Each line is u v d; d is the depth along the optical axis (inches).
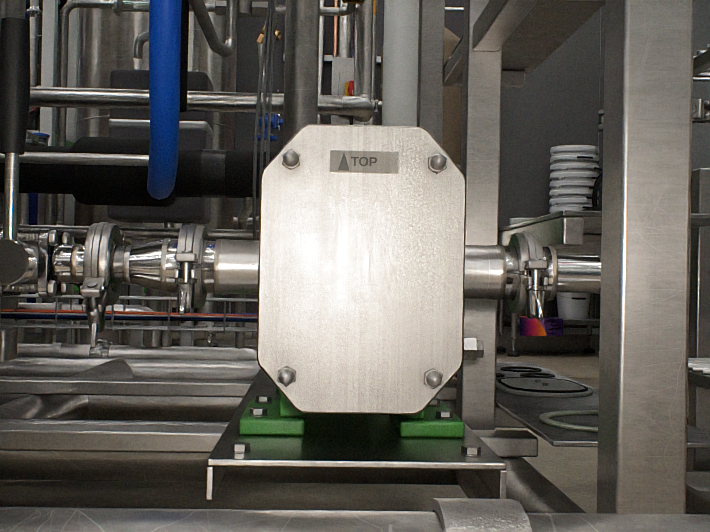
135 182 72.27
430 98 64.35
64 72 85.67
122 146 72.65
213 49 62.60
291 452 29.22
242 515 11.07
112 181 72.18
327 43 240.42
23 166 72.50
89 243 27.97
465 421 43.68
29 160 64.49
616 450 21.37
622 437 21.29
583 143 244.04
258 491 78.22
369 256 27.92
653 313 21.34
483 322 43.76
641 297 21.34
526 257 28.43
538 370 59.01
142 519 10.88
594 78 244.31
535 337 241.09
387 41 153.50
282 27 241.02
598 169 230.02
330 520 10.99
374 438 32.07
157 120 29.83
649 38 21.40
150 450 39.78
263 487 79.73
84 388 57.97
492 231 43.81
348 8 84.93
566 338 241.41
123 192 72.68
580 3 49.13
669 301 21.36
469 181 43.79
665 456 21.32
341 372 27.86
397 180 27.98
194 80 86.84
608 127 22.42
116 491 77.18
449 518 10.76
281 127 240.77
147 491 77.41
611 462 21.68
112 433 39.73
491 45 42.75
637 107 21.37
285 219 27.83
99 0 85.91
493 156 43.85
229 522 10.87
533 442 40.43
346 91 167.93
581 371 189.25
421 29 64.39
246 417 32.44
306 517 11.06
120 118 86.54
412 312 27.96
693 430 36.57
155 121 29.88
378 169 27.96
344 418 36.49
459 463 28.25
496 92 43.88
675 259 21.37
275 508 72.61
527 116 243.51
